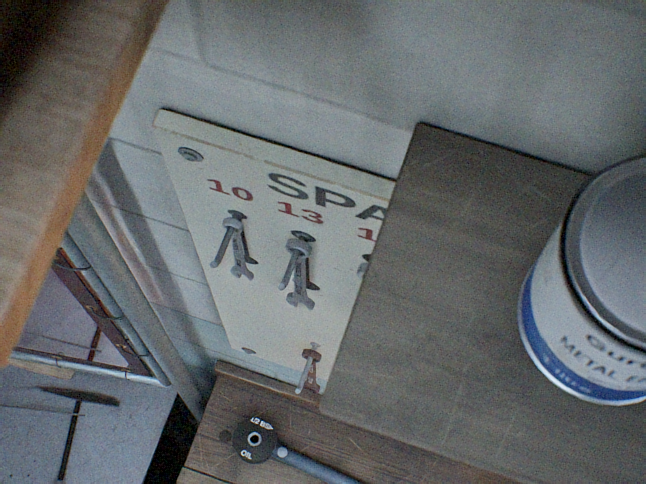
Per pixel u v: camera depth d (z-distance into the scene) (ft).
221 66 2.386
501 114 2.158
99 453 6.027
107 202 3.680
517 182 2.246
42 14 1.329
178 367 5.027
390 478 5.660
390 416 2.086
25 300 1.254
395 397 2.098
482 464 2.074
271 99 2.459
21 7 1.301
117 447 6.038
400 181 2.247
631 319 1.721
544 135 2.179
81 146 1.277
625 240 1.766
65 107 1.287
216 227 3.296
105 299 4.002
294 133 2.595
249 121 2.619
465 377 2.111
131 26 1.325
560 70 1.932
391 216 2.221
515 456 2.061
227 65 2.371
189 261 4.044
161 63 2.478
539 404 2.094
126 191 3.489
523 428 2.078
